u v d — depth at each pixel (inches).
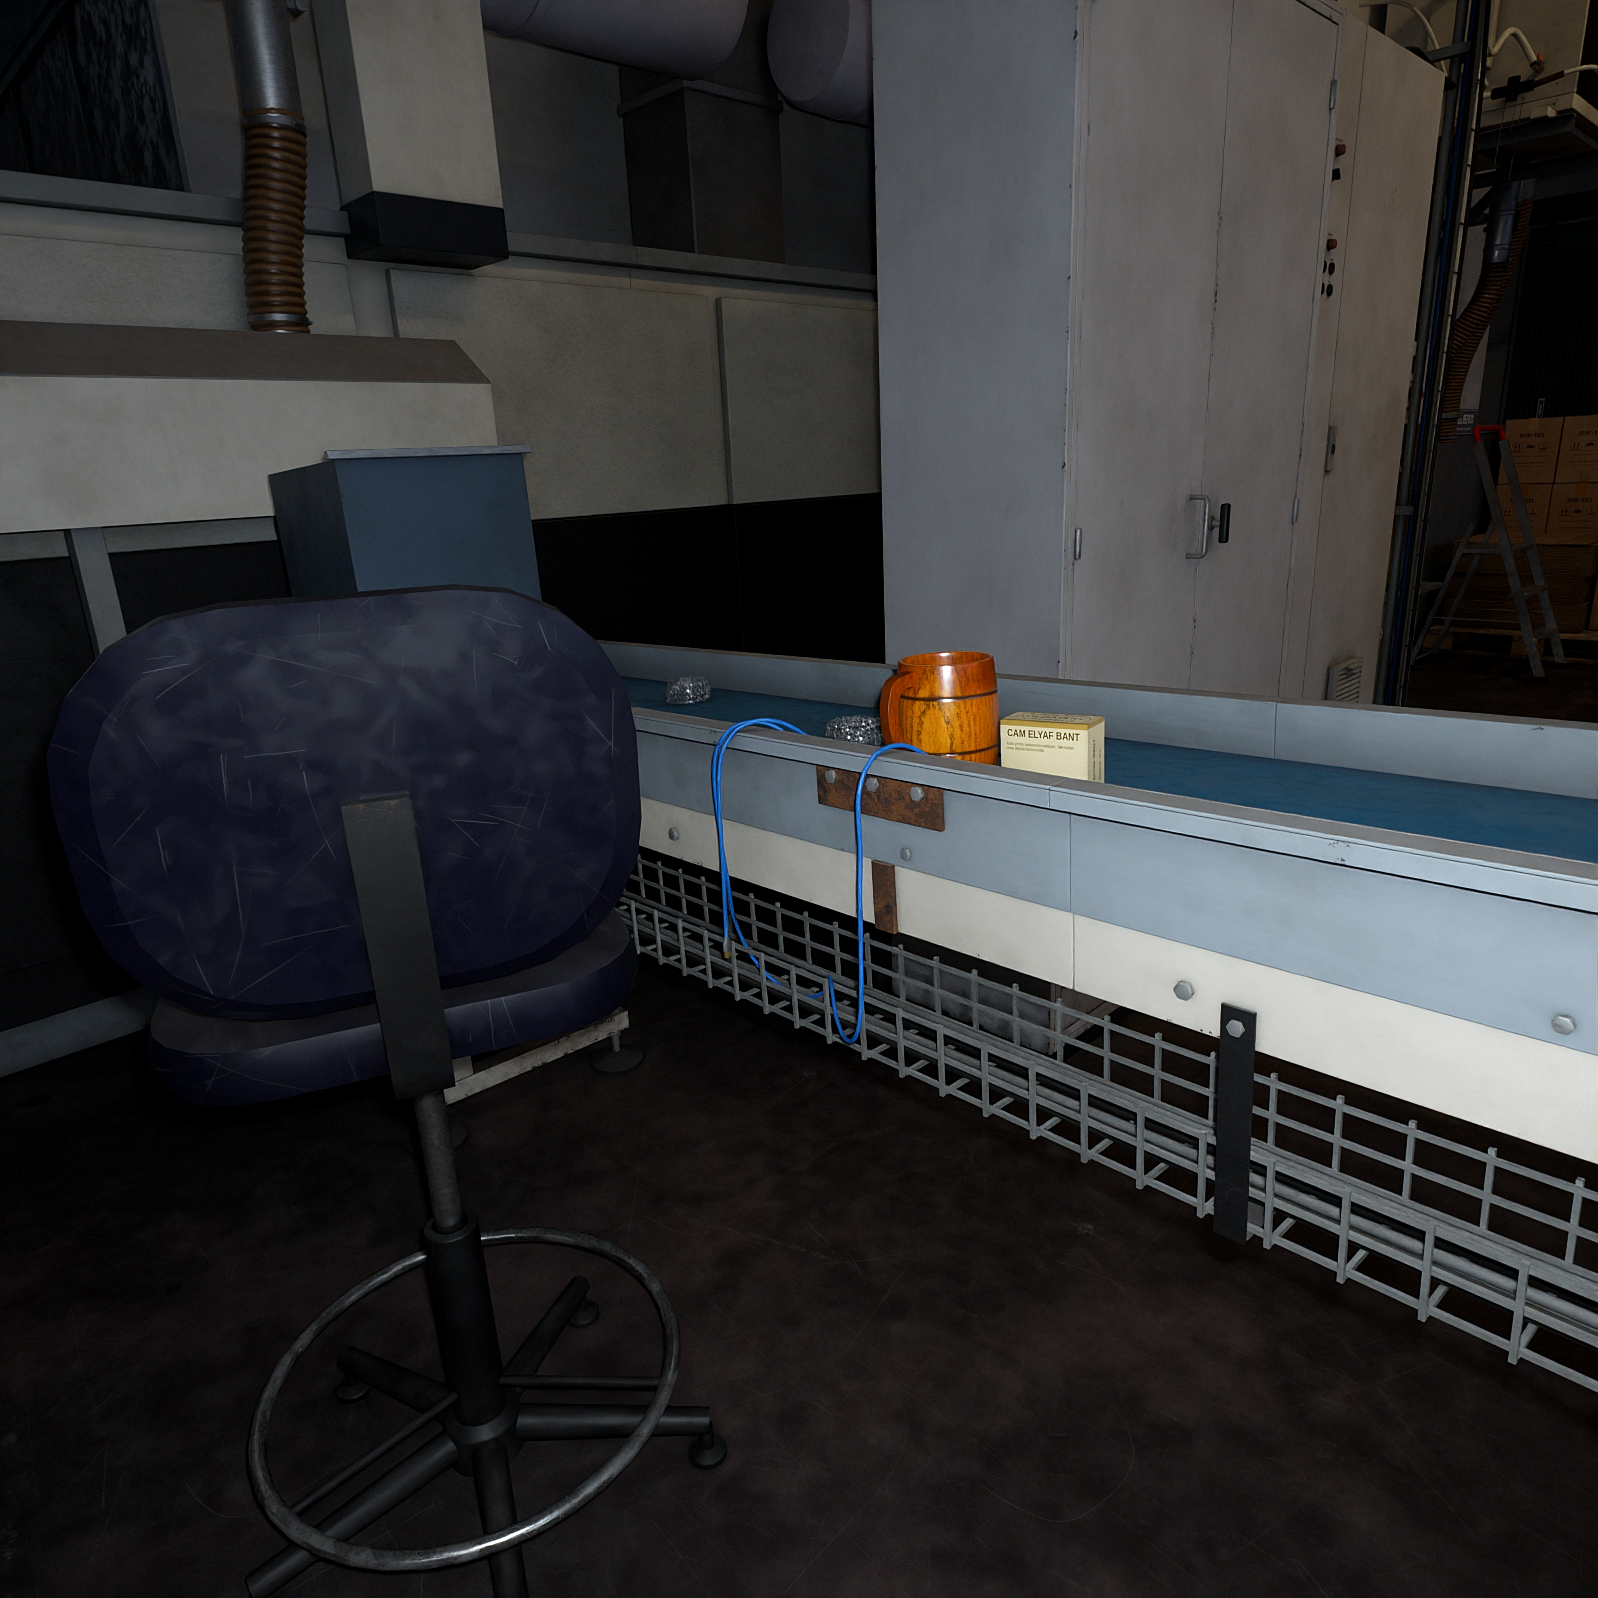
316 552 67.16
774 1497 50.62
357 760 32.07
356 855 32.79
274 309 86.89
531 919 36.25
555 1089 85.08
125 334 78.41
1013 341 69.61
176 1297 65.00
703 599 129.55
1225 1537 47.77
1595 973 22.13
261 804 31.49
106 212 83.29
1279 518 92.91
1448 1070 24.92
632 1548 48.54
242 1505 51.49
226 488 80.88
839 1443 53.24
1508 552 203.51
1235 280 79.98
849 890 39.59
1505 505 250.89
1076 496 70.68
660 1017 95.49
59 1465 54.08
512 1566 44.88
